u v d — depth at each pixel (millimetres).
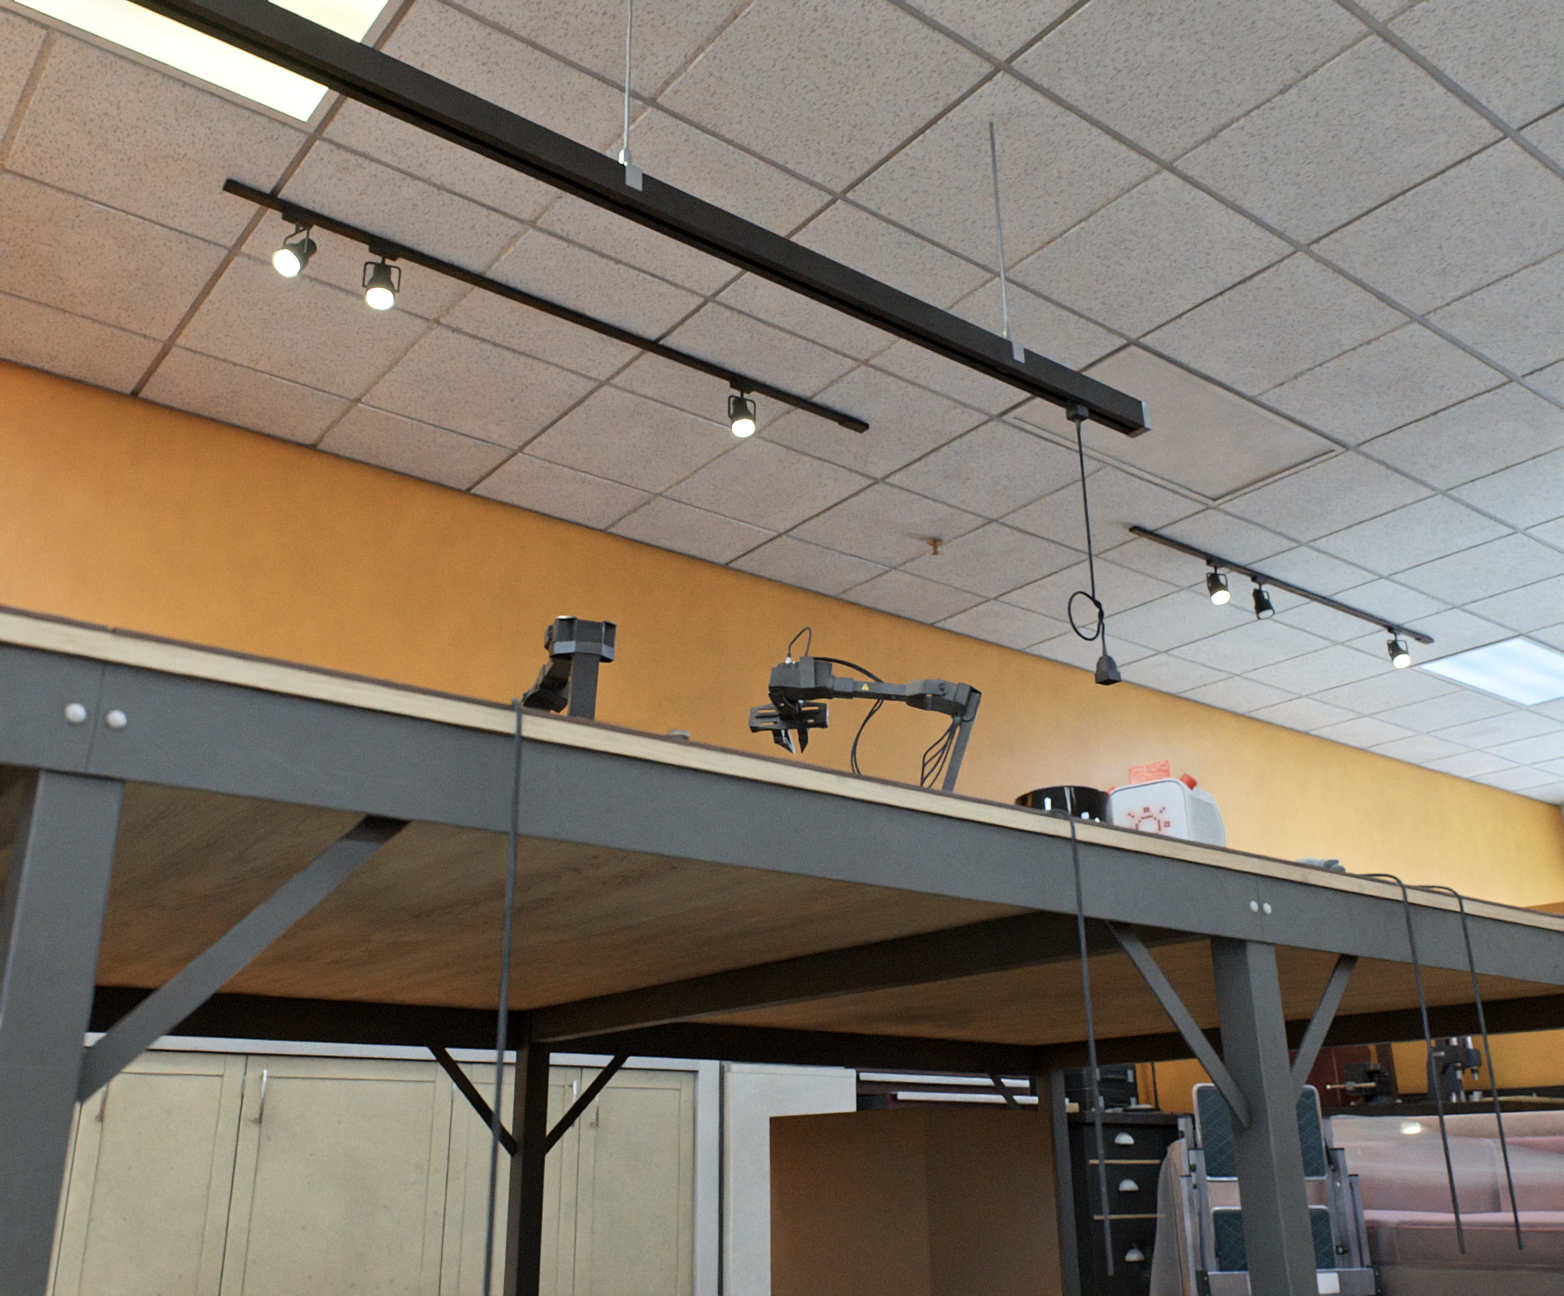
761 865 1213
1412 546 6166
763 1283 4675
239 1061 3946
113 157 3769
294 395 4908
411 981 2431
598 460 5368
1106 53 3449
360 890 1678
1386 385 4910
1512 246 4182
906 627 6895
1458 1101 5253
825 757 6348
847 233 4091
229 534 4982
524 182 3874
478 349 4645
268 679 995
